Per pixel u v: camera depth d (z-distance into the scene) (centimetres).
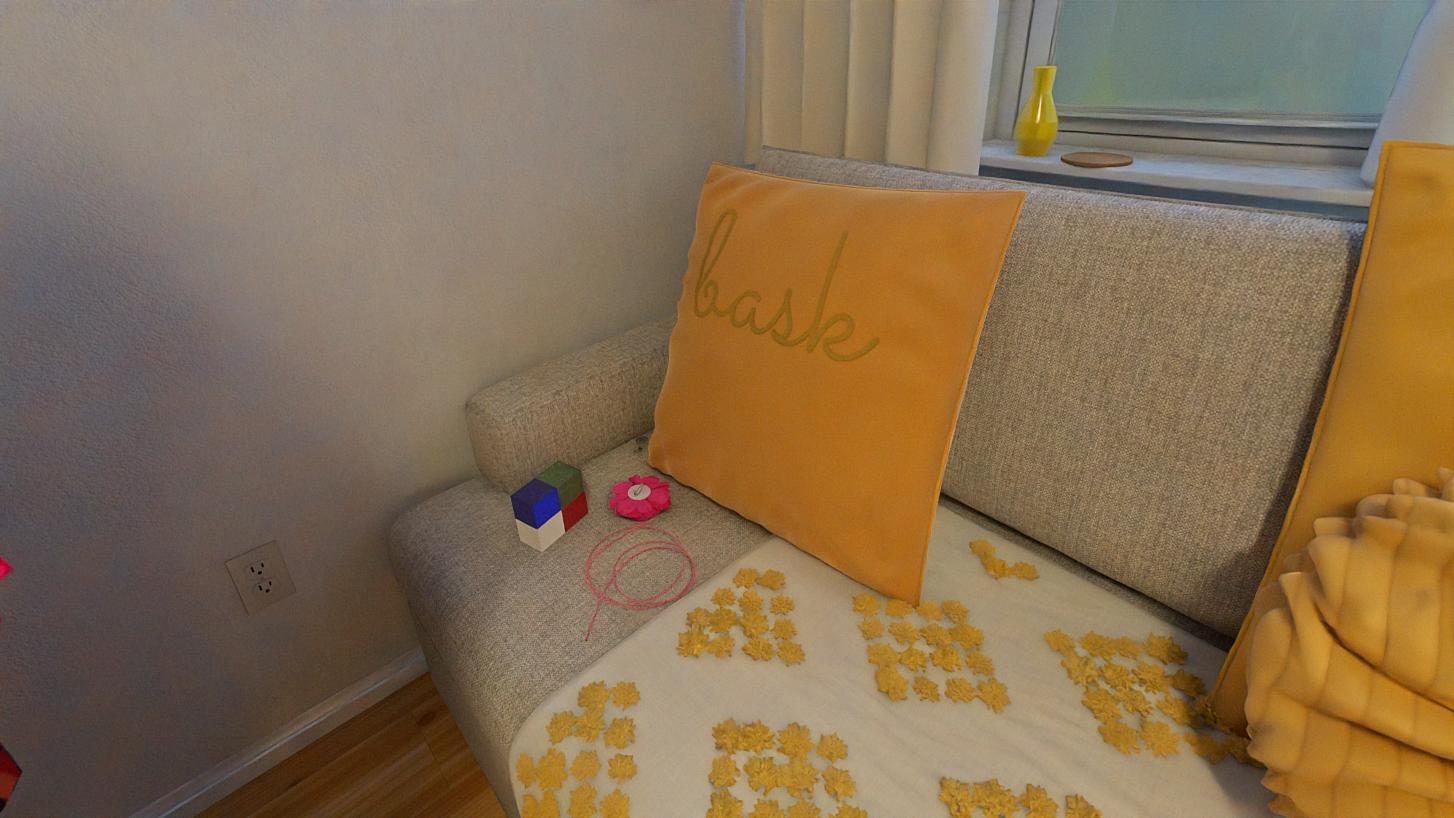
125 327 84.4
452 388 117.0
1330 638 49.4
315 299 98.1
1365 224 63.5
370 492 112.4
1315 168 91.6
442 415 117.2
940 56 103.8
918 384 77.6
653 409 124.1
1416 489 50.4
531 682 77.8
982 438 90.5
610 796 64.3
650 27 122.3
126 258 82.5
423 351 111.5
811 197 89.2
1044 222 80.4
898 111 111.5
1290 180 86.5
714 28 132.0
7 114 72.8
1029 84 120.3
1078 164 101.9
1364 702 46.3
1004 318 85.1
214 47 82.3
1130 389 75.4
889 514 80.4
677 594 87.6
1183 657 74.4
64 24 73.6
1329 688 47.8
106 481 87.8
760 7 134.6
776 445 86.6
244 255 90.6
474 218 110.7
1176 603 77.8
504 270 117.1
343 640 116.9
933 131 108.6
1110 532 80.2
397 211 102.2
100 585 90.8
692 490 108.0
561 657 80.3
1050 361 81.6
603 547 97.0
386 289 104.5
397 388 110.3
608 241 130.0
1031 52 118.4
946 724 69.2
